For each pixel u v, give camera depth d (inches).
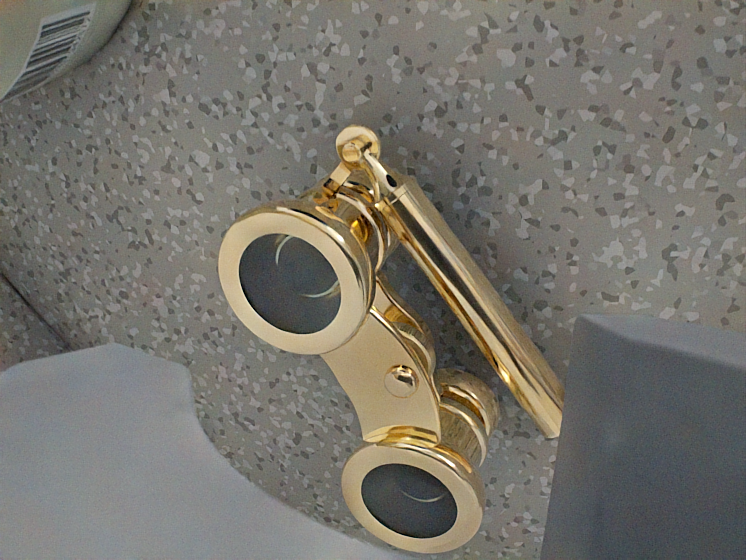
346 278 6.20
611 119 6.32
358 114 7.30
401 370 6.53
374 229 6.97
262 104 7.68
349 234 6.18
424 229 6.68
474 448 7.32
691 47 5.77
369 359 6.67
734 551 2.82
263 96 7.64
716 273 6.47
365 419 6.99
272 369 9.18
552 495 4.86
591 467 4.00
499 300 6.86
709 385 3.02
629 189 6.51
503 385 7.93
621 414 3.60
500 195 7.05
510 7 6.27
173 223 8.84
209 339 9.40
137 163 8.68
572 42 6.18
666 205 6.42
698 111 5.97
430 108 6.97
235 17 7.38
